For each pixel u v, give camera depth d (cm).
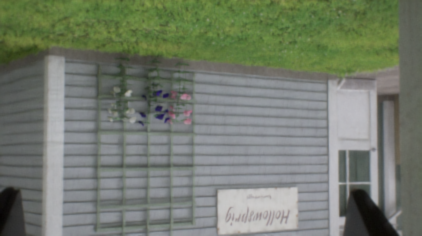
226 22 537.0
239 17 508.2
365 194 12.2
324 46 653.7
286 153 813.6
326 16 507.2
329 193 848.7
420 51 143.3
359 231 11.8
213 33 580.1
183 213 726.4
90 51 671.7
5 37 600.3
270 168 797.7
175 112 717.3
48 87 644.3
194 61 742.1
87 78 668.7
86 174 664.5
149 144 702.1
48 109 643.4
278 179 804.3
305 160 830.1
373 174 930.6
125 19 507.4
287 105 817.4
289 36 590.2
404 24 147.0
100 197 672.1
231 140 767.0
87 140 666.6
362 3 453.6
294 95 824.3
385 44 637.7
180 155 728.0
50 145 643.1
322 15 500.1
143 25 538.9
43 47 649.5
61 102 651.1
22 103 707.9
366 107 932.6
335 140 858.5
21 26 547.7
